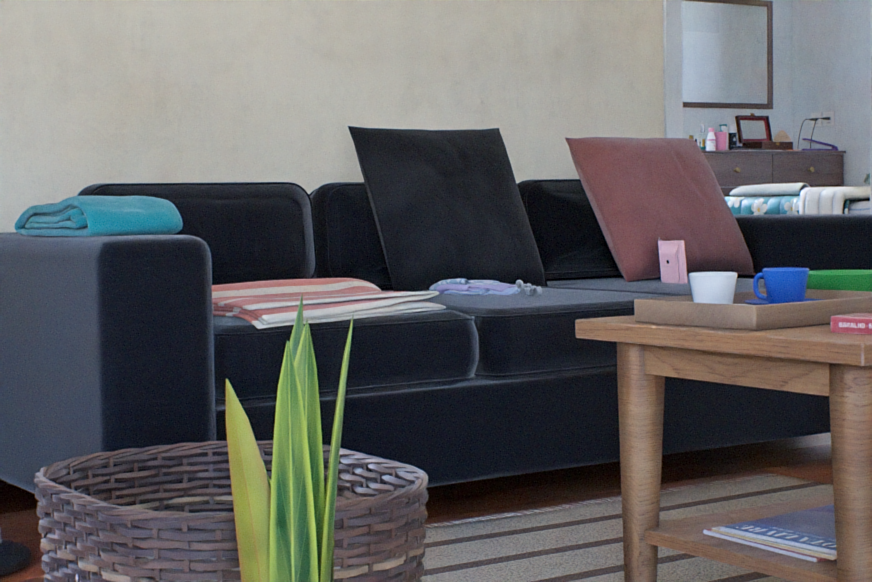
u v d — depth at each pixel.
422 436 2.826
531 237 3.480
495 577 2.432
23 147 3.374
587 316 3.007
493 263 3.389
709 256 3.681
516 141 4.086
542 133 4.131
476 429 2.891
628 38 4.278
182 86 3.569
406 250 3.299
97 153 3.464
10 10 3.348
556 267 3.727
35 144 3.388
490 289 3.166
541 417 2.972
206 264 2.570
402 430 2.802
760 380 1.897
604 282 3.620
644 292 3.385
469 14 3.991
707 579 2.397
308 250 3.363
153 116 3.533
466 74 3.992
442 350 2.825
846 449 1.779
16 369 2.841
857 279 2.183
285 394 1.314
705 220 3.699
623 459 2.110
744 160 8.950
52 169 3.410
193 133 3.588
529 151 4.110
